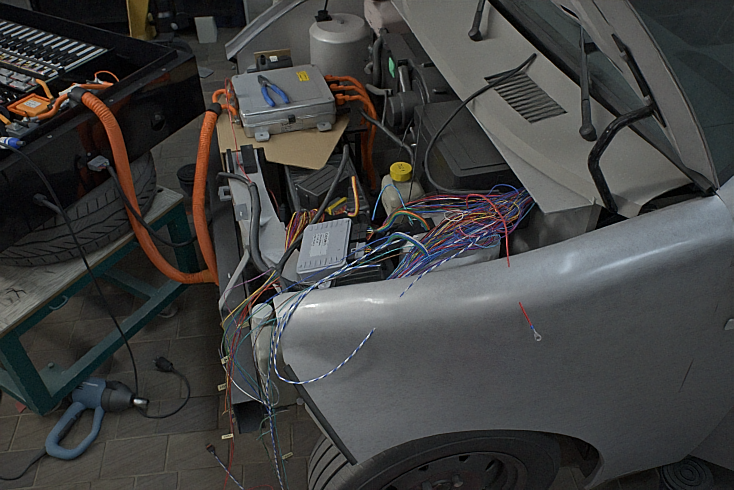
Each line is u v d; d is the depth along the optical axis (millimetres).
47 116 1631
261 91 1770
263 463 1839
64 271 1757
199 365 2105
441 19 1693
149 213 1941
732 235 1049
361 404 1169
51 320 2257
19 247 1690
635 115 1028
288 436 1903
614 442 1335
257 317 1335
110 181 1756
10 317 1633
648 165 1160
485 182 1328
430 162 1464
